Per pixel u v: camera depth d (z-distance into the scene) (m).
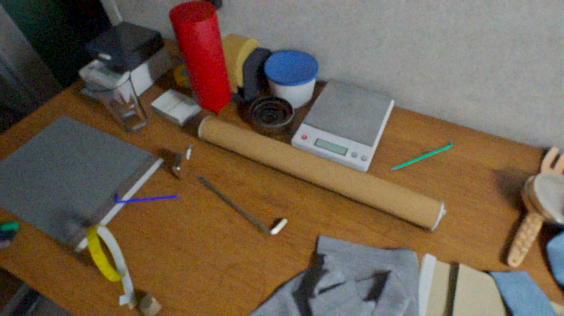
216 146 0.637
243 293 0.459
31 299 1.276
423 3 0.529
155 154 0.626
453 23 0.531
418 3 0.533
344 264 0.480
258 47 0.664
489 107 0.612
